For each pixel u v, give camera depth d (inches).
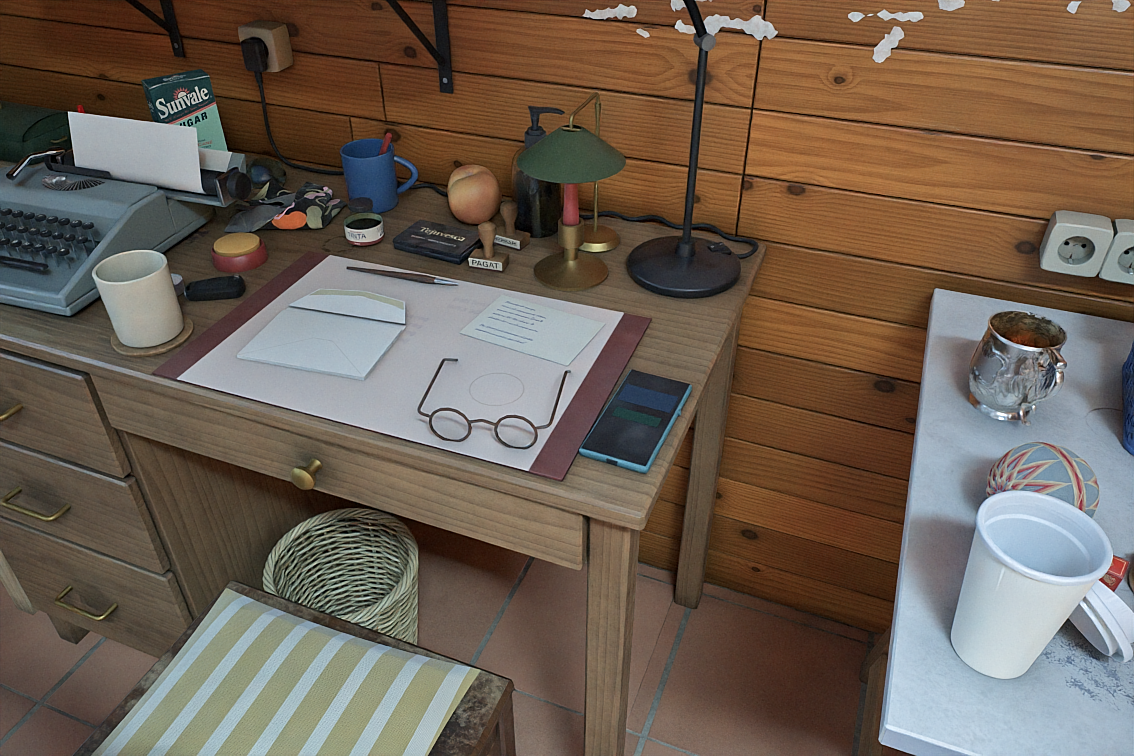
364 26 51.47
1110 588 28.15
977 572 25.59
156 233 46.69
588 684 40.80
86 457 45.32
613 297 43.97
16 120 58.63
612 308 43.12
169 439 41.58
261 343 40.28
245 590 44.98
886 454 54.33
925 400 38.46
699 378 38.38
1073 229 41.32
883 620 62.33
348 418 36.05
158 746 36.20
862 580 60.97
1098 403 38.21
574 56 47.57
